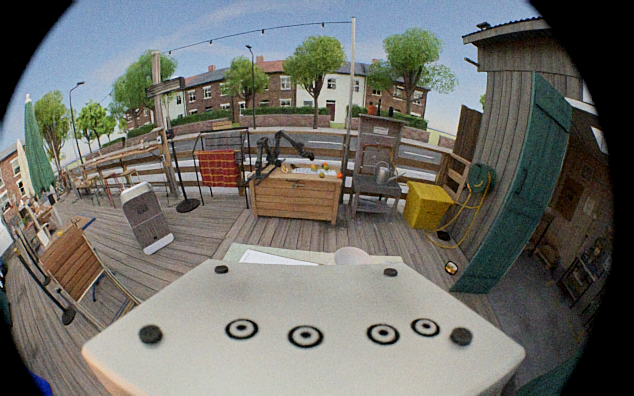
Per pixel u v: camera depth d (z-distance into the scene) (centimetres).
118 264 149.3
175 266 161.8
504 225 85.5
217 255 180.6
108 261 149.3
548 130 36.2
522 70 45.9
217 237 205.2
